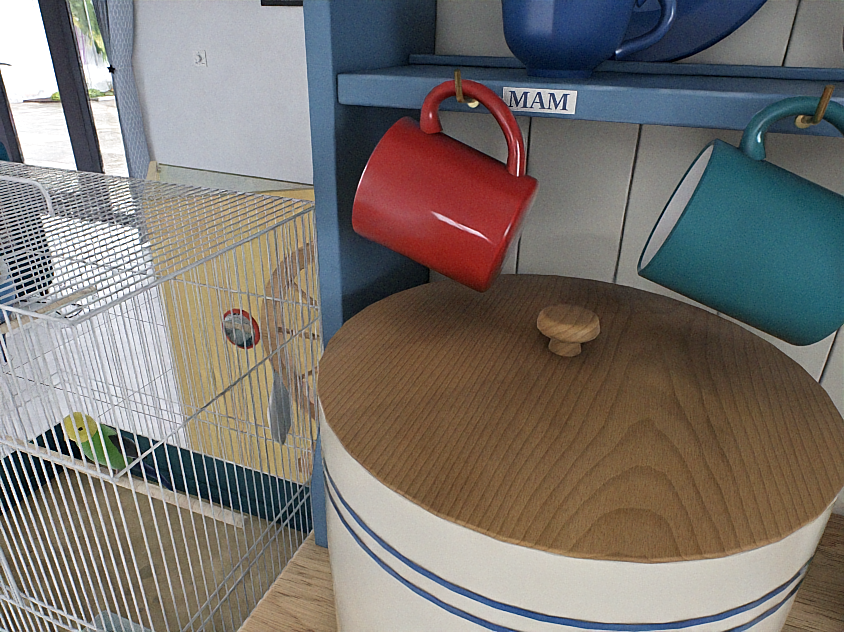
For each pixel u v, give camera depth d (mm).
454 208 346
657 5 452
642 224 546
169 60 3455
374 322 407
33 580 771
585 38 361
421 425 299
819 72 404
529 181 355
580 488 261
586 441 284
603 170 540
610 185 543
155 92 3581
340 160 425
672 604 244
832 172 476
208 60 3360
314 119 412
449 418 302
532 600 250
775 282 295
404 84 383
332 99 402
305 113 3269
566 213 568
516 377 333
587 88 344
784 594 274
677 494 259
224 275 1479
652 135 513
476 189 345
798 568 272
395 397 321
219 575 783
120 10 3313
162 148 3731
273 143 3420
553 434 289
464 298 436
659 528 244
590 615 247
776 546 245
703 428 296
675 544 238
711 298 320
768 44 458
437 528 256
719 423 301
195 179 3733
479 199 344
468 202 344
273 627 469
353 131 435
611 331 386
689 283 318
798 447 292
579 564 236
